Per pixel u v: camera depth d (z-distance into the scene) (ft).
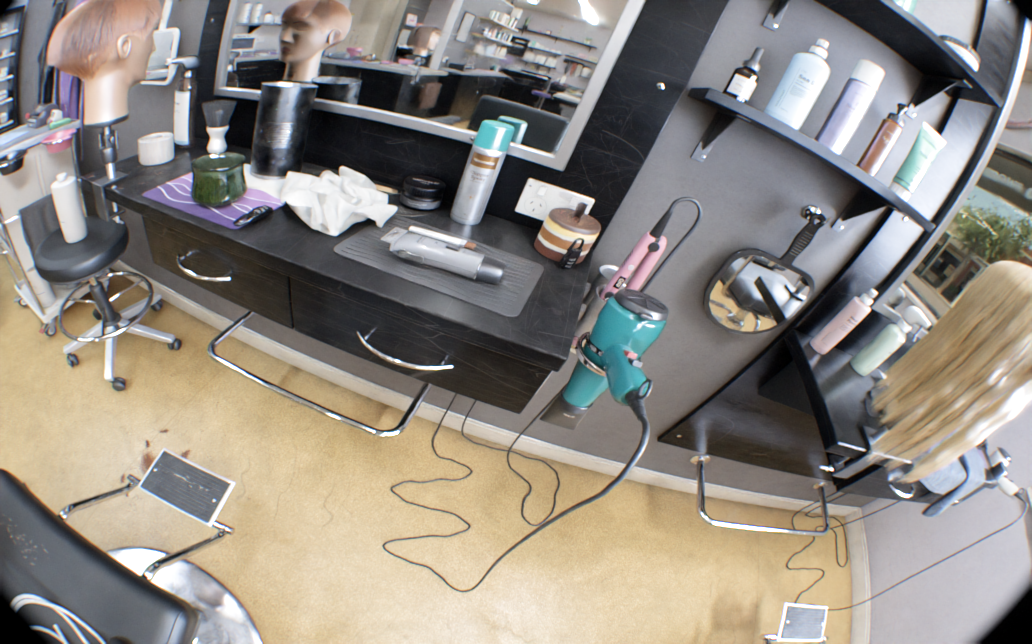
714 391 2.959
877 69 1.019
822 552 3.458
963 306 1.061
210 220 1.557
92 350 3.090
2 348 2.280
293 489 2.975
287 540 2.546
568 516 3.534
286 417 3.565
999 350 0.801
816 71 1.178
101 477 2.129
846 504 3.879
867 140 1.488
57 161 2.164
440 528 3.113
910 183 1.309
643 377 1.315
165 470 2.003
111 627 0.504
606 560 3.167
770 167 1.798
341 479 3.231
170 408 3.085
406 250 1.628
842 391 1.883
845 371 2.098
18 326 2.638
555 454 3.994
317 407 2.973
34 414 2.095
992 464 1.722
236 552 2.255
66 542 0.728
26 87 2.147
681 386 3.001
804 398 2.190
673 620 2.614
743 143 1.761
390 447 3.688
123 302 3.807
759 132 1.693
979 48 0.670
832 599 2.760
